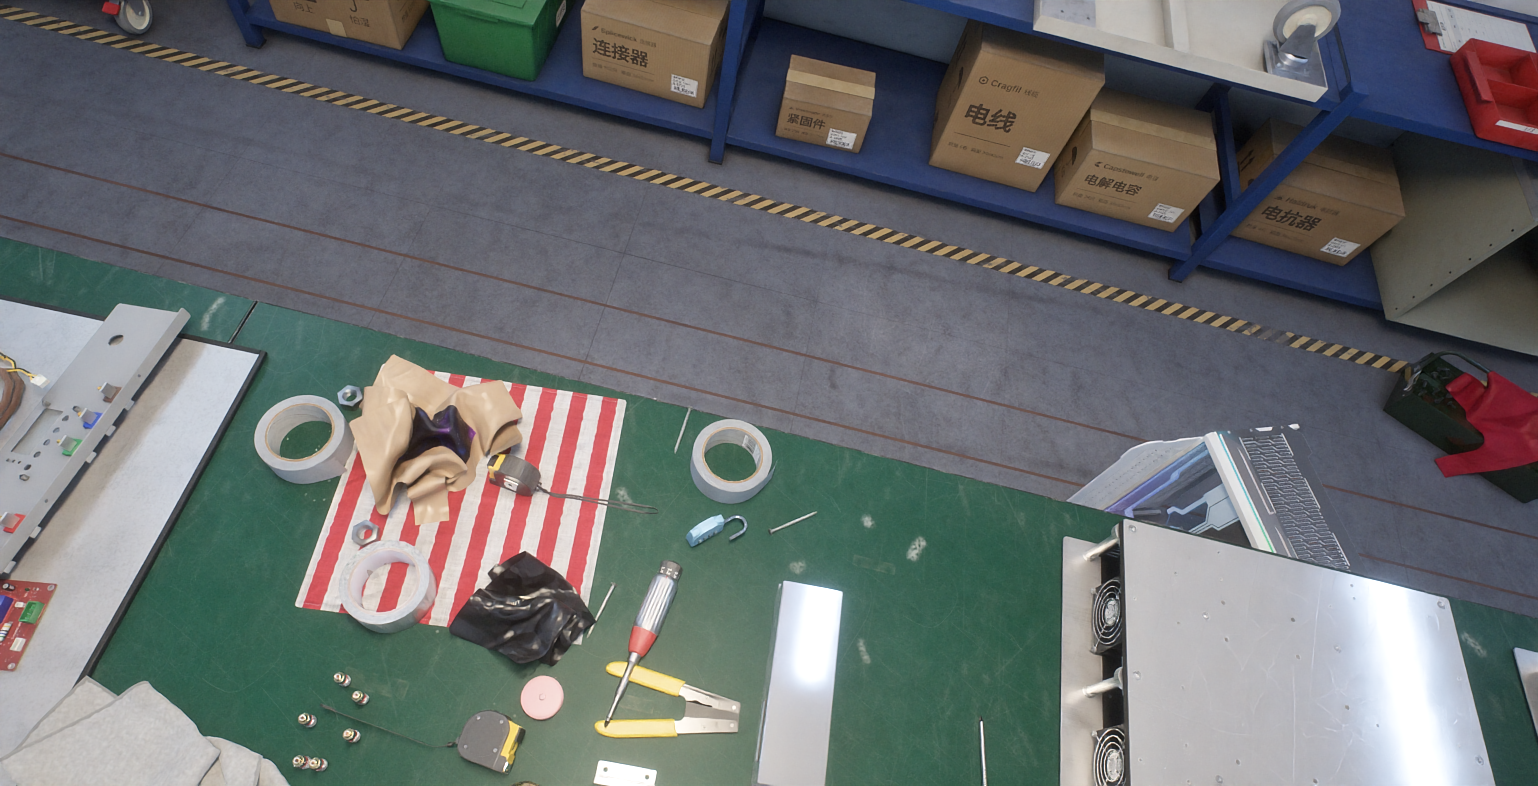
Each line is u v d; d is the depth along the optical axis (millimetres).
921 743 1026
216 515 1042
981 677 1076
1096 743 1035
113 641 957
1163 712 959
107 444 1056
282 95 2433
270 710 945
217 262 2132
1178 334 2462
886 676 1060
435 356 1192
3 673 918
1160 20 2012
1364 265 2541
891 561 1137
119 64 2404
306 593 1011
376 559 1015
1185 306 2520
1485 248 2173
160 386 1103
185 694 941
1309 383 2440
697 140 2573
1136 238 2462
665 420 1194
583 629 1012
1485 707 1153
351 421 1037
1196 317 2504
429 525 1072
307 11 2359
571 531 1095
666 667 1029
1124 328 2444
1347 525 2218
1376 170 2406
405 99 2491
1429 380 2373
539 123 2518
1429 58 2092
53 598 961
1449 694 1019
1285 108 2669
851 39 2772
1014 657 1095
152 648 959
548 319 2186
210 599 993
